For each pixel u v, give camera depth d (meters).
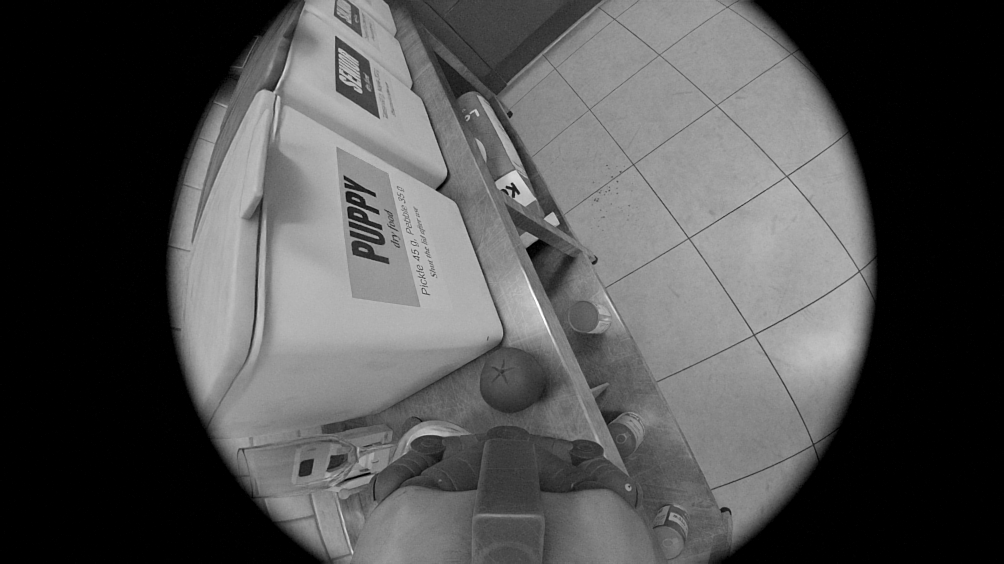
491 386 0.288
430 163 0.439
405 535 0.073
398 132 0.401
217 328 0.145
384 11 0.714
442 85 0.539
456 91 1.220
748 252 0.746
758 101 0.783
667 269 0.851
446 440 0.129
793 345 0.655
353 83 0.368
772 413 0.650
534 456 0.078
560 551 0.066
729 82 0.835
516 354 0.301
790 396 0.636
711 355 0.751
